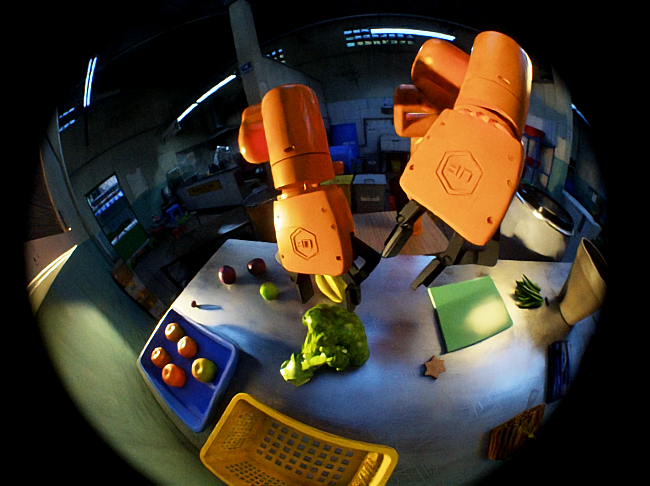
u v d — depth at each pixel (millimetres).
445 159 101
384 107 2774
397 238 158
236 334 356
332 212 169
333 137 3218
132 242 2669
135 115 1776
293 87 137
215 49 1763
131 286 964
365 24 1425
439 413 134
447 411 130
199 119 3890
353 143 3178
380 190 1634
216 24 928
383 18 1157
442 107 205
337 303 392
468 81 58
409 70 1993
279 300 427
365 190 1693
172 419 135
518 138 51
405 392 196
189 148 3906
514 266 294
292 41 2090
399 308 343
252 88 1209
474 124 73
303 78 2052
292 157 159
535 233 296
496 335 194
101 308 280
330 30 1737
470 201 90
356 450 122
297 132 152
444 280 363
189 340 301
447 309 292
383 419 165
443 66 85
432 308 317
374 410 184
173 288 1650
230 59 2430
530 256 331
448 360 212
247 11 492
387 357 264
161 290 1646
